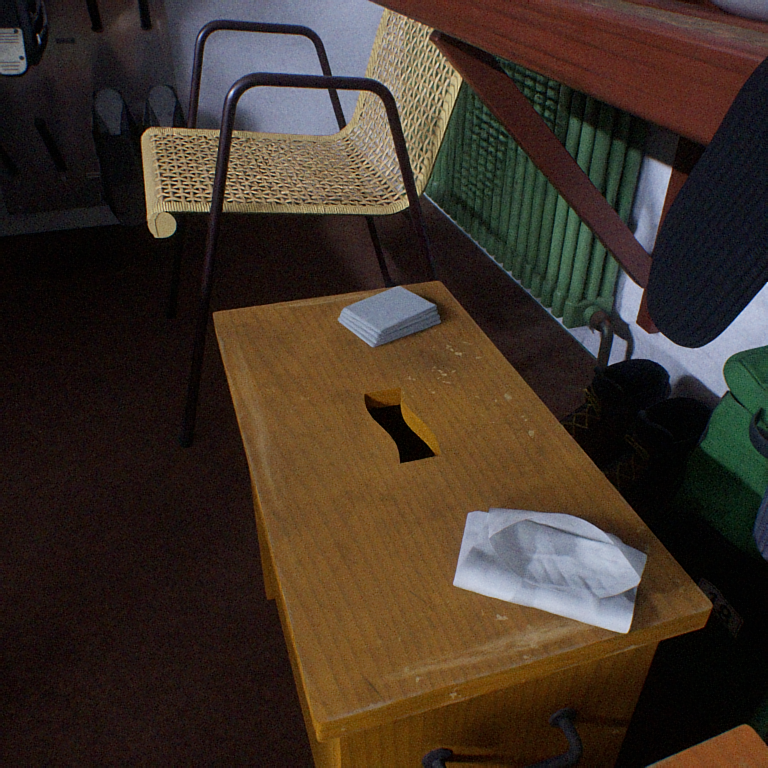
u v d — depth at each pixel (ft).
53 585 3.438
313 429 2.064
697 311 1.283
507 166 5.102
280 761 2.758
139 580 3.467
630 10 1.522
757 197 1.122
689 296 1.302
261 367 2.326
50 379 4.860
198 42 4.568
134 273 6.186
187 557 3.588
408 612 1.548
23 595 3.389
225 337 2.478
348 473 1.911
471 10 2.113
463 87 5.585
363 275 6.189
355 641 1.487
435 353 2.404
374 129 4.677
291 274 6.194
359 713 1.363
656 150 4.179
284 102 6.992
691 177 1.317
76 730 2.852
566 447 2.007
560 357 5.138
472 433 2.055
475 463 1.948
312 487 1.866
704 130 1.321
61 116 6.278
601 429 3.880
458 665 1.444
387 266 6.339
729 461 2.700
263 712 2.920
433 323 2.539
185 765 2.743
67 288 5.948
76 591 3.410
